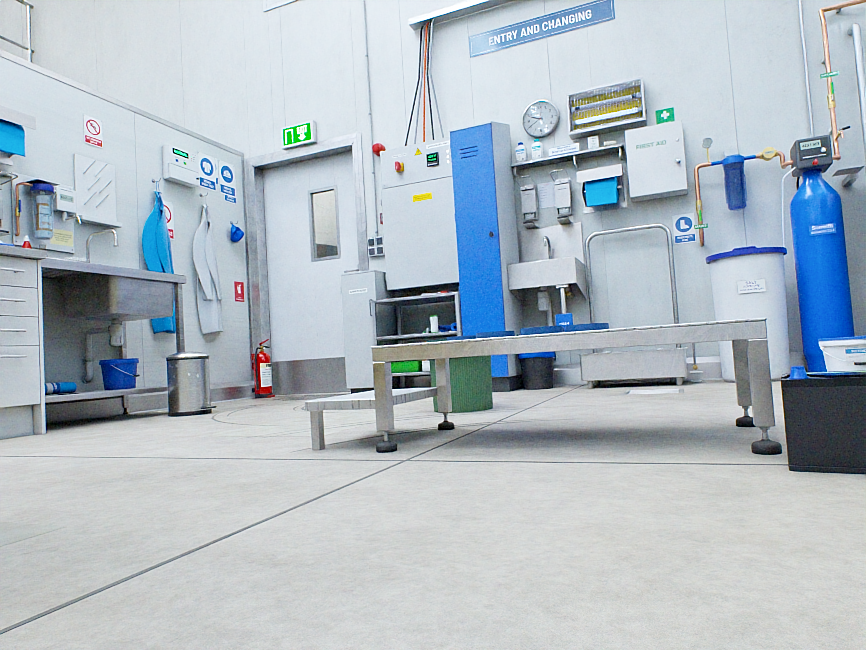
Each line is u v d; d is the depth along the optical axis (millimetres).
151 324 4387
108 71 6205
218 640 568
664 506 937
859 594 581
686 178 3861
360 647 537
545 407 2676
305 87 5229
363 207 4957
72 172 3903
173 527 996
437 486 1185
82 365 3862
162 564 804
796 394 1124
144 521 1049
